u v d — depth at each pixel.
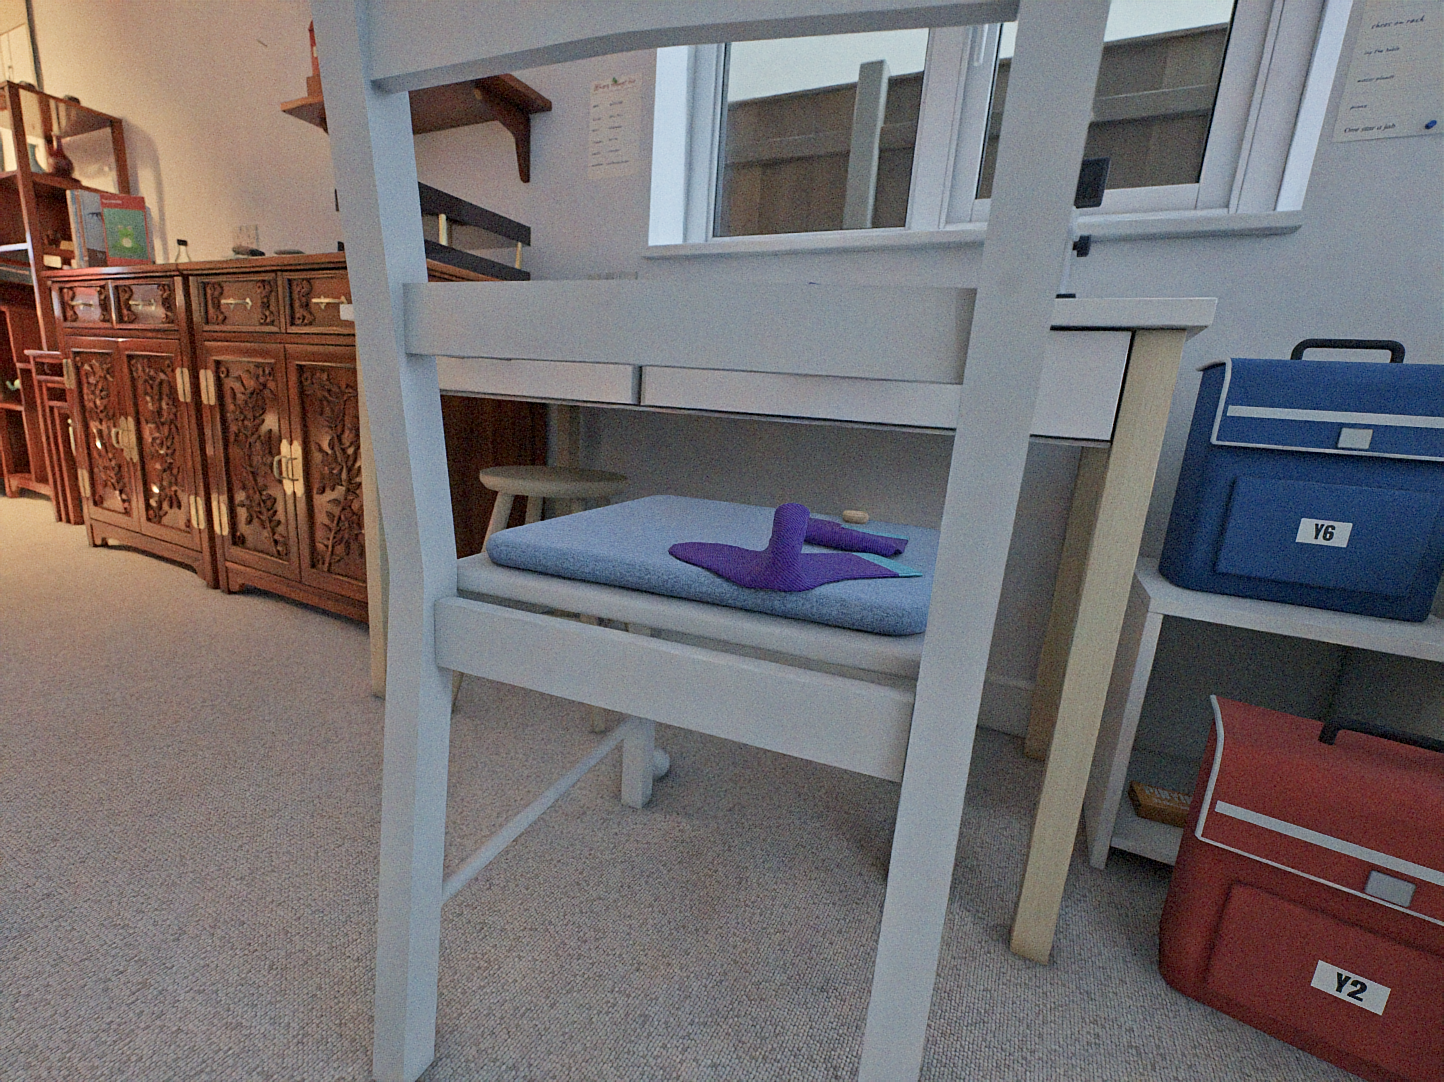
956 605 0.340
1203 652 1.063
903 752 0.378
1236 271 1.004
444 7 0.346
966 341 0.309
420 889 0.516
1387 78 0.896
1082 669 0.648
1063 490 1.163
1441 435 0.718
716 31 0.301
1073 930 0.768
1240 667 1.043
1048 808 0.685
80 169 2.594
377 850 0.811
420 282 0.431
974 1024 0.637
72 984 0.606
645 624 0.455
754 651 1.495
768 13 0.288
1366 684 0.911
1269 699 1.032
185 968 0.631
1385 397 0.731
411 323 0.420
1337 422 0.752
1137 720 0.832
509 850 0.830
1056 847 0.687
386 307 0.414
